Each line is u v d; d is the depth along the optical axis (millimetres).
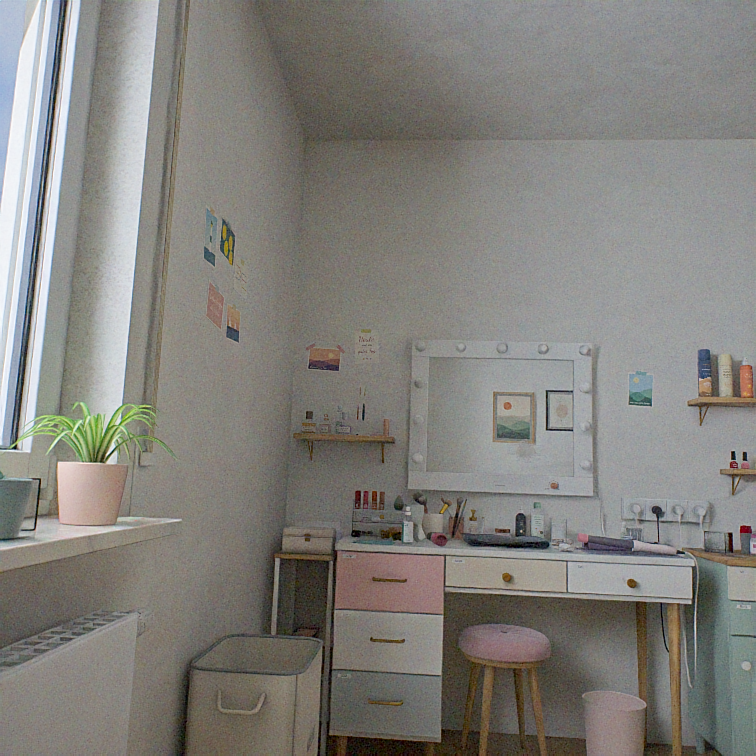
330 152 3160
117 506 1155
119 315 1375
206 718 1646
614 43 2397
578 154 3066
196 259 1749
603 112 2844
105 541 1026
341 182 3135
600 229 3008
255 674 1652
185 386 1694
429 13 2278
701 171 3011
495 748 2576
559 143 3081
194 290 1740
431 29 2359
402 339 3004
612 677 2734
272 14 2313
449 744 2598
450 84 2683
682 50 2421
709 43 2378
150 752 1533
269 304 2542
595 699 2493
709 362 2792
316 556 2527
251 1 2197
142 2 1476
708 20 2261
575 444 2836
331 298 3057
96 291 1386
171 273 1585
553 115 2881
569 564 2334
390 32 2383
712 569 2477
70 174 1333
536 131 3018
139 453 1418
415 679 2318
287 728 1632
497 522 2858
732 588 2338
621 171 3039
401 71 2610
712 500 2804
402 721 2301
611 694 2499
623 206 3015
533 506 2856
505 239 3035
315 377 3009
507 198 3062
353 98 2809
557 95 2732
